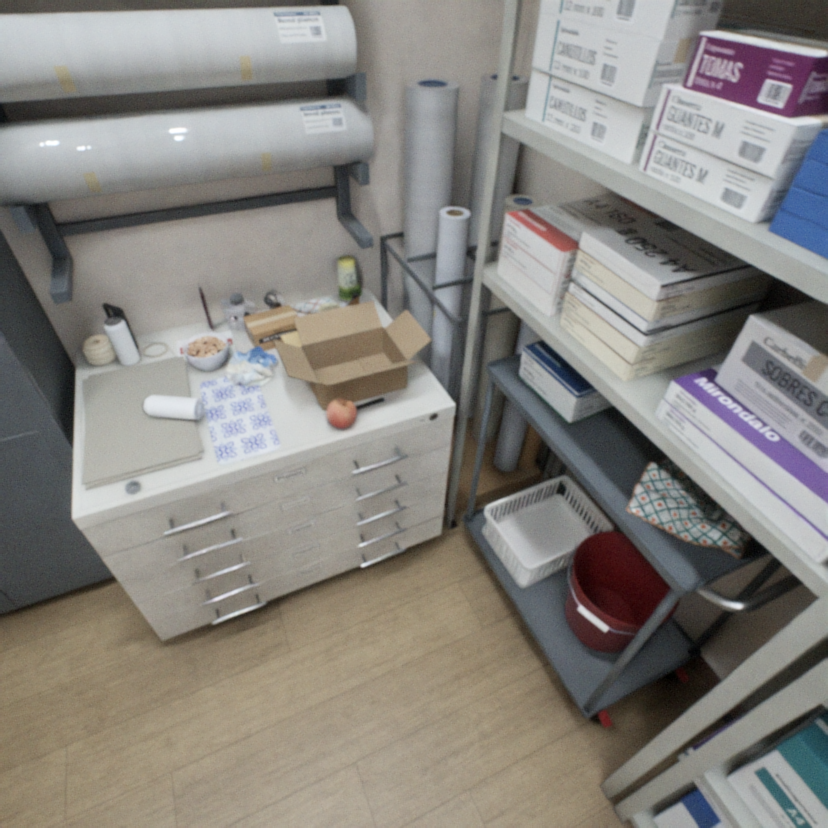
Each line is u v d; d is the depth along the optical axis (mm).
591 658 1586
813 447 739
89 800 1421
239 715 1580
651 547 1046
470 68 1625
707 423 831
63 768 1473
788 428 768
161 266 1620
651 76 771
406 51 1519
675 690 1658
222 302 1717
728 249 700
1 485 1423
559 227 1133
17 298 1357
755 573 1395
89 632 1753
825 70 607
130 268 1586
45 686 1628
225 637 1750
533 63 995
